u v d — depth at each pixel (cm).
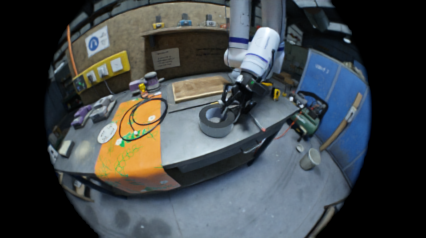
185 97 46.1
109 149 23.9
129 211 48.9
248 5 24.5
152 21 43.6
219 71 88.7
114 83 56.4
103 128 31.1
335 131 66.3
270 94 56.3
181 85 57.4
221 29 53.1
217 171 80.8
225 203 70.9
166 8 40.9
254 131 33.2
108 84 53.8
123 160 22.1
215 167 84.0
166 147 28.2
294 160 96.5
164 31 43.4
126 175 19.8
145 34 39.4
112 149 24.3
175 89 53.2
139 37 46.9
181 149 28.0
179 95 47.6
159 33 46.4
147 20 41.6
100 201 39.9
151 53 58.0
